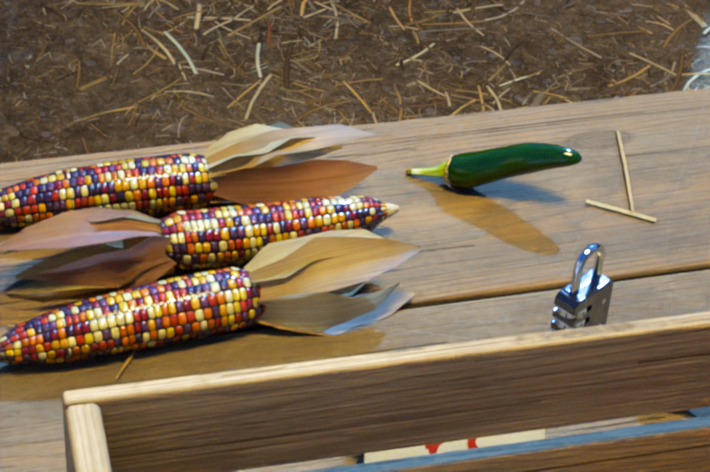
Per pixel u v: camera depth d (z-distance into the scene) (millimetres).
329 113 2958
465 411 889
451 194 1322
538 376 886
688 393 919
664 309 1235
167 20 3149
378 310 1216
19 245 1184
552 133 1388
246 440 866
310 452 882
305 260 1181
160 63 3045
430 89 3026
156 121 2916
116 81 2998
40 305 1205
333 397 862
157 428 848
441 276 1250
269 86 3009
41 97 2951
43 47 3065
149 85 2993
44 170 1319
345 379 856
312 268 1182
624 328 885
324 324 1194
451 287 1241
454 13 3215
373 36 3143
